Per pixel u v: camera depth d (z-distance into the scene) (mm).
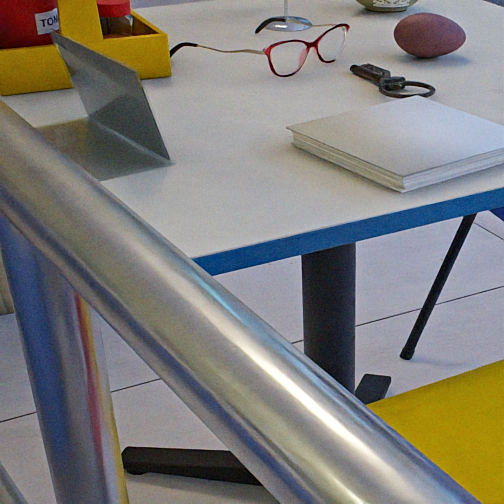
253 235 905
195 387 377
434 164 996
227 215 935
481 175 1029
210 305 401
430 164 996
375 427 343
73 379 591
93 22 1165
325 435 338
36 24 1158
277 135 1097
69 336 574
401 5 1487
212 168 1020
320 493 326
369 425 343
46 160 510
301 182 1000
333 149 1035
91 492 640
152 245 442
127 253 435
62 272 463
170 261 431
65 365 584
